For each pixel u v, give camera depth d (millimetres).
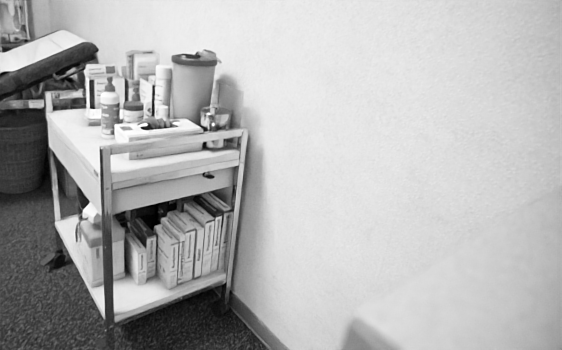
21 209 1977
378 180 880
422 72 763
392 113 829
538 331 231
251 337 1337
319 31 956
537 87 615
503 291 264
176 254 1191
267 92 1144
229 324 1384
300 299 1153
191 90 1183
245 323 1389
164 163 1035
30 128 1985
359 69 879
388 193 864
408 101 795
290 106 1075
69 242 1407
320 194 1030
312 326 1126
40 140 2088
